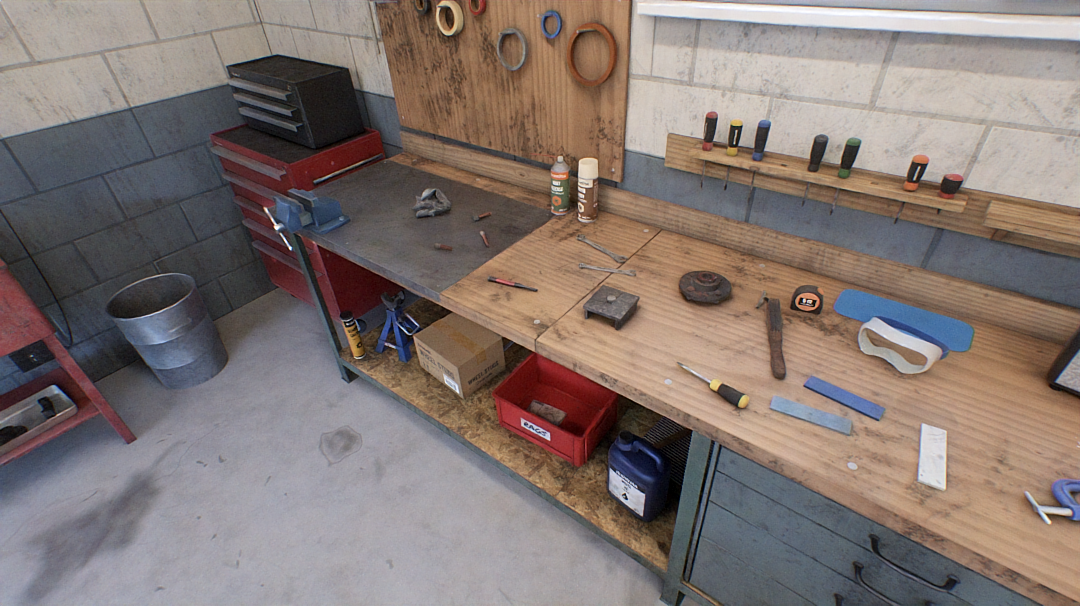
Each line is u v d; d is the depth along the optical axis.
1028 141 1.131
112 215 2.470
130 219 2.531
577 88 1.708
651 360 1.278
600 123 1.720
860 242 1.434
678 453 1.947
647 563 1.655
